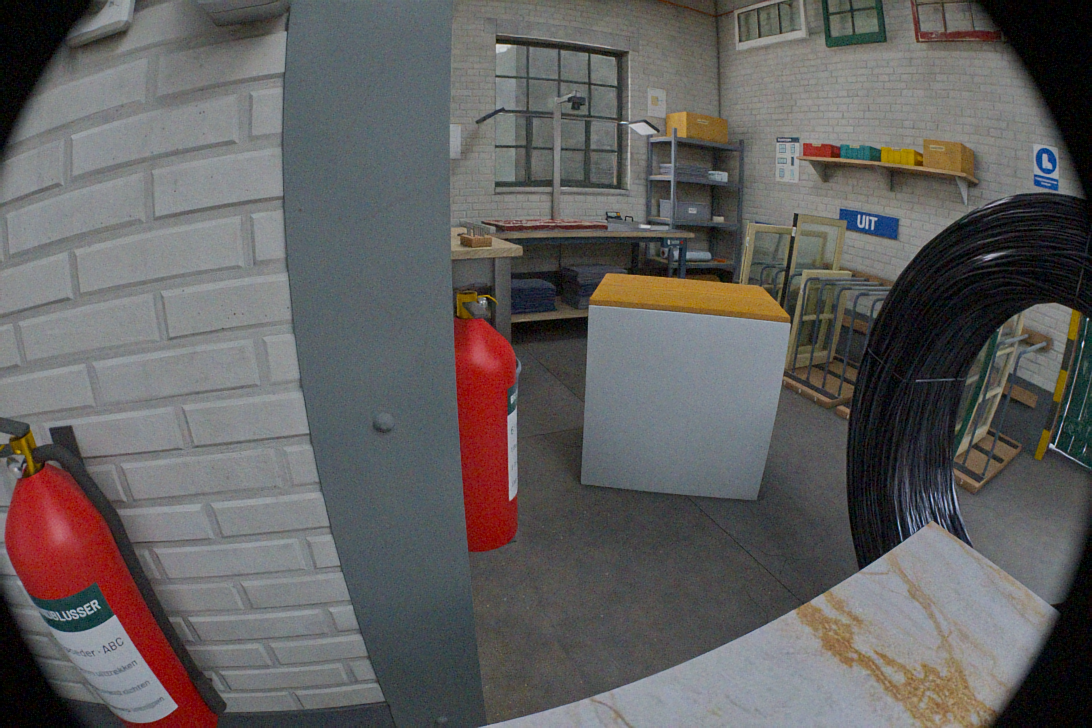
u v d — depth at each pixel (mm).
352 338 499
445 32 423
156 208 382
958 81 2093
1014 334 1958
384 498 570
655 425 1982
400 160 457
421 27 414
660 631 1361
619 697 381
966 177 2135
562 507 1993
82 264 363
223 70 361
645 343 1882
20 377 359
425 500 589
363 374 515
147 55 321
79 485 345
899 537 1096
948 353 1045
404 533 595
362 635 628
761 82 3958
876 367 1184
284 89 391
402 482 571
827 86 3253
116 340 405
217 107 373
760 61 3886
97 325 391
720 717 347
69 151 318
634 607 1465
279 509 531
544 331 4340
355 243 469
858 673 360
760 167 4273
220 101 372
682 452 1993
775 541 1721
